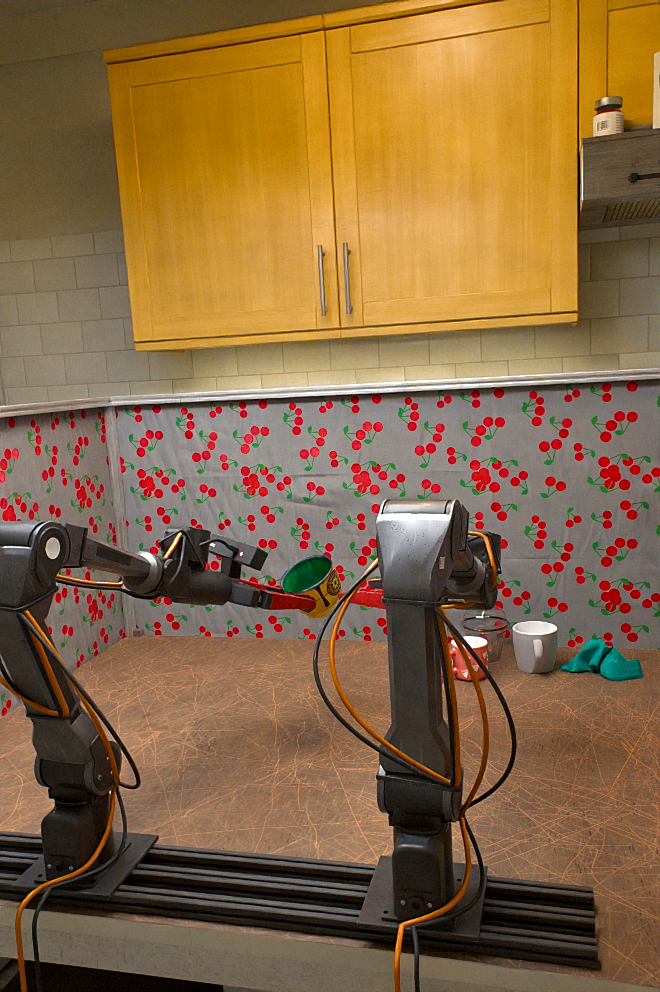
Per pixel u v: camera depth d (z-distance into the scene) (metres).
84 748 0.996
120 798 1.057
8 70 2.708
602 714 1.463
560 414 1.734
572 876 1.018
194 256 2.327
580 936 0.910
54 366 2.833
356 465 1.858
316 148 2.192
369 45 2.119
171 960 0.991
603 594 1.772
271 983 0.962
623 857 1.051
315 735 1.440
